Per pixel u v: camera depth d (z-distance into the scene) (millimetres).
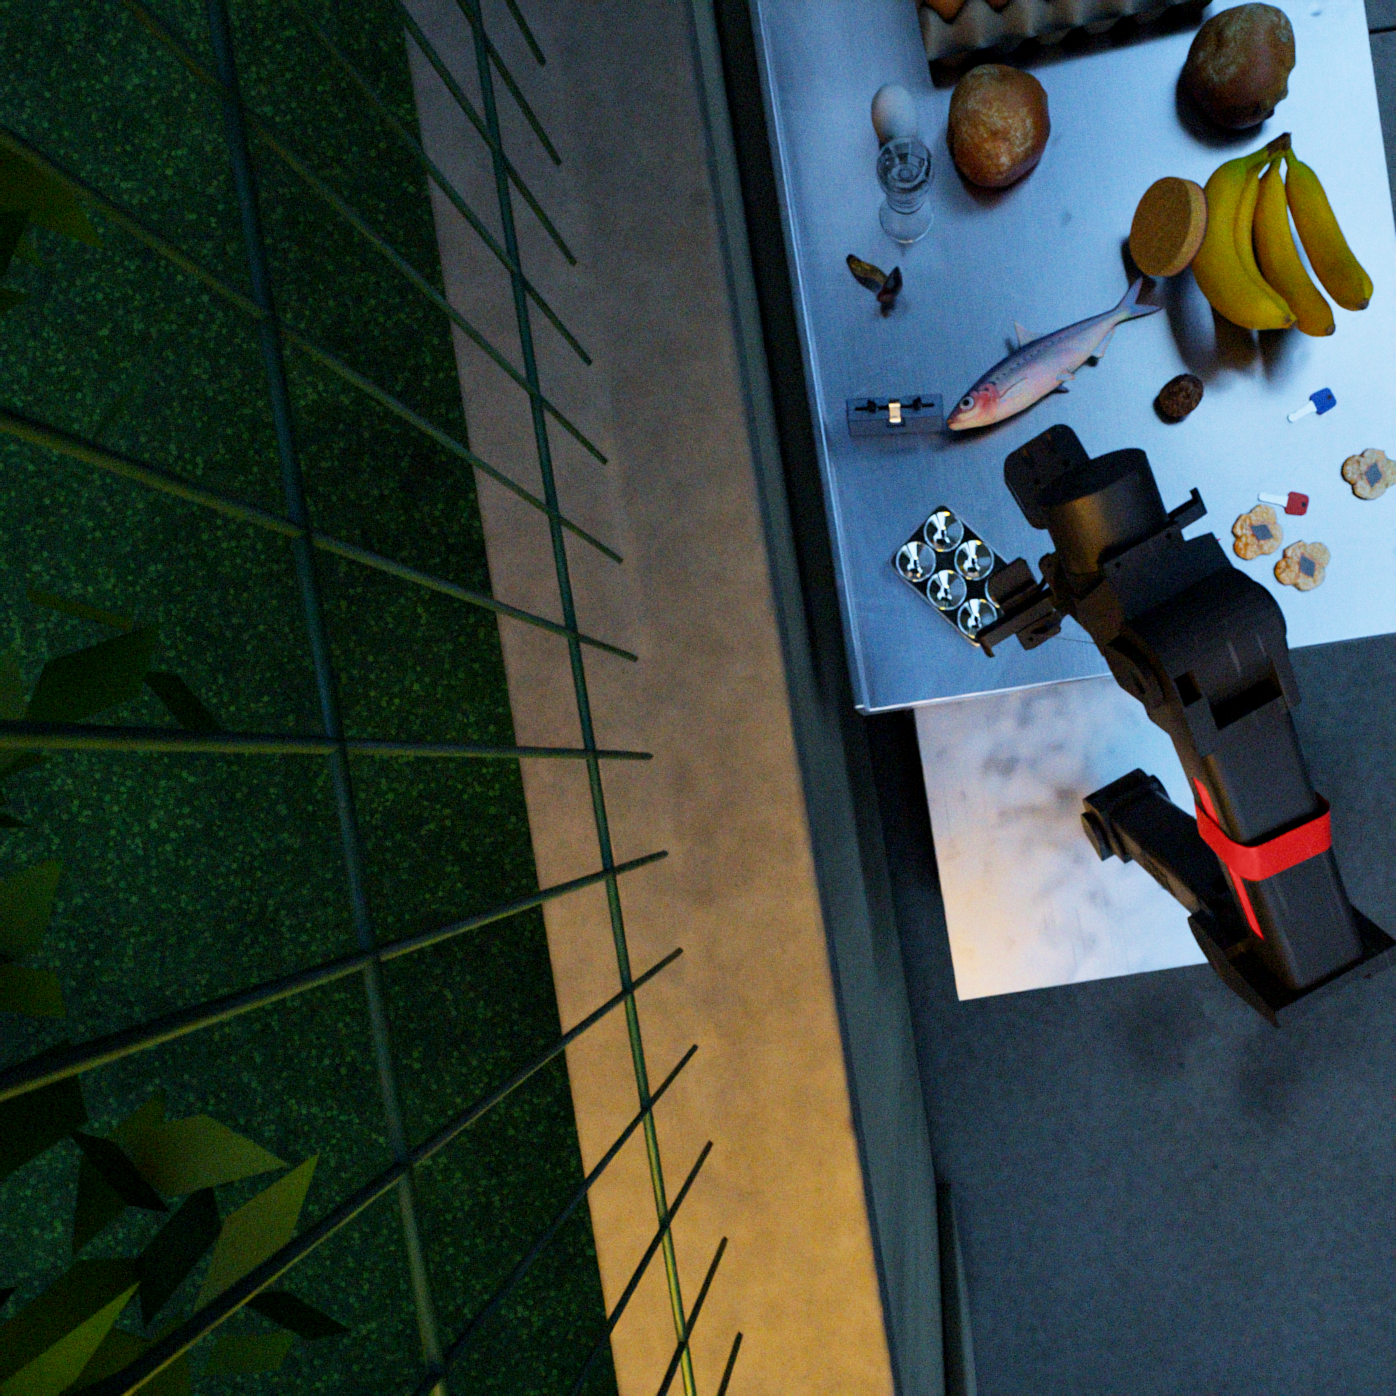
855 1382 583
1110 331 898
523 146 568
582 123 568
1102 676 914
